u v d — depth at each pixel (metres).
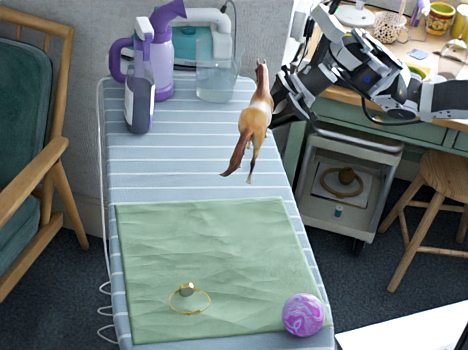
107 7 2.077
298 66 2.162
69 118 2.351
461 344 1.619
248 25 1.997
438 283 2.642
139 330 1.190
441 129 2.187
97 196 2.521
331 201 2.694
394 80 1.384
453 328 1.850
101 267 2.500
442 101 1.414
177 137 1.620
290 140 2.342
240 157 1.230
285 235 1.412
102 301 2.384
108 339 2.262
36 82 2.059
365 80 1.345
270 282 1.311
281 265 1.347
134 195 1.450
